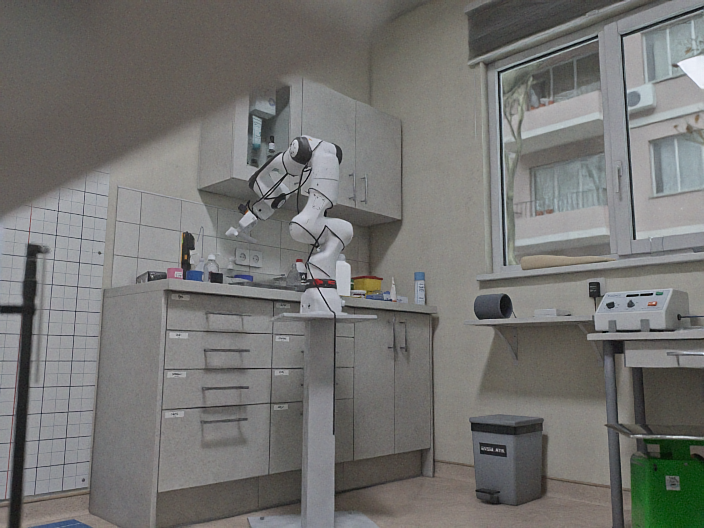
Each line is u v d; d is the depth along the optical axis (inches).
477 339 125.00
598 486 104.54
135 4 6.85
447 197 134.53
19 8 5.88
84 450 96.39
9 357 90.12
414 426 123.66
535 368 115.33
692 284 98.00
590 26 118.13
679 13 106.90
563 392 110.97
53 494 92.73
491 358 122.21
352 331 113.71
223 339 93.52
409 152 143.90
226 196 120.85
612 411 89.88
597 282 107.36
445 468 126.76
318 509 84.71
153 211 109.02
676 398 97.75
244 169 109.92
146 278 97.21
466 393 125.38
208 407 90.73
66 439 94.64
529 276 117.39
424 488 115.55
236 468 92.85
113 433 92.93
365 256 147.72
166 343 86.71
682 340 83.75
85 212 100.32
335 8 7.07
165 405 85.65
